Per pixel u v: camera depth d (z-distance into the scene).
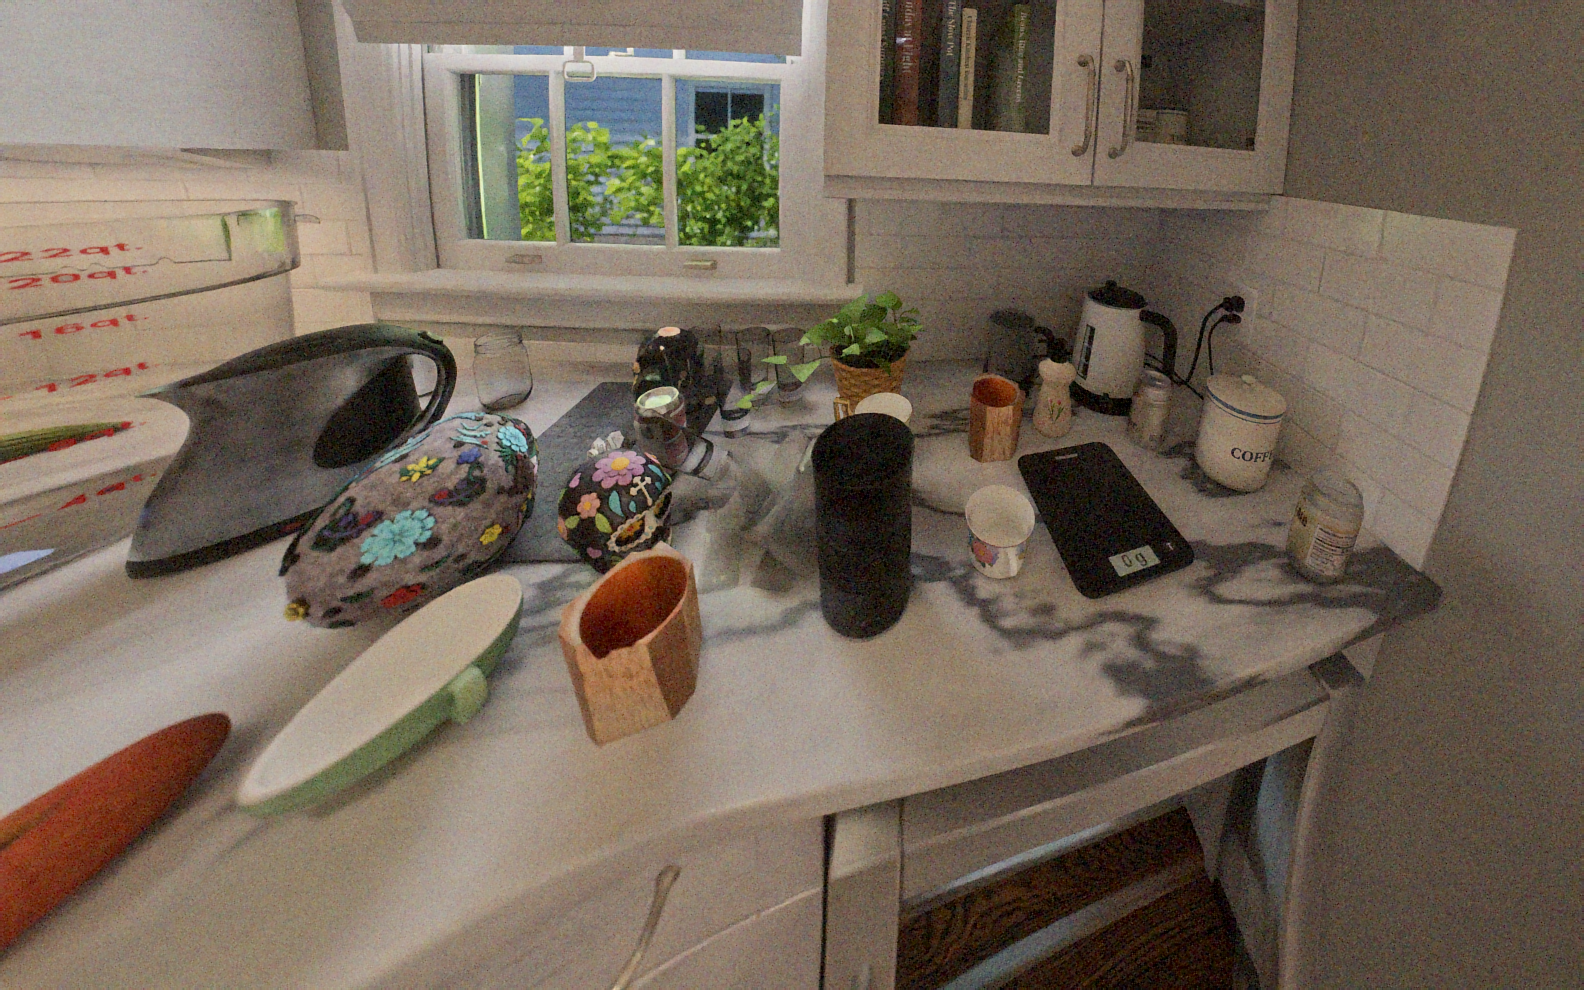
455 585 0.305
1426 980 0.380
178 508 0.328
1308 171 0.578
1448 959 0.365
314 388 0.362
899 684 0.298
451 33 0.586
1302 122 0.589
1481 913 0.342
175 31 0.499
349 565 0.260
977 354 0.900
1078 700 0.288
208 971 0.196
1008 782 0.273
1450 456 0.362
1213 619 0.349
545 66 0.702
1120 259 0.938
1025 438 0.640
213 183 0.583
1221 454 0.531
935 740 0.260
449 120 0.678
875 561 0.323
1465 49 0.371
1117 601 0.375
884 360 0.623
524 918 0.198
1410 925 0.383
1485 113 0.355
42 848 0.209
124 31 0.477
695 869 0.259
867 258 0.828
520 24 0.608
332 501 0.276
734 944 0.267
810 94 0.766
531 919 0.199
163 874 0.217
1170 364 0.673
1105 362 0.717
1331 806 0.349
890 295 0.752
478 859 0.204
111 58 0.472
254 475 0.340
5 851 0.208
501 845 0.206
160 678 0.278
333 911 0.200
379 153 0.619
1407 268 0.428
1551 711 0.297
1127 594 0.383
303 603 0.256
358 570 0.260
